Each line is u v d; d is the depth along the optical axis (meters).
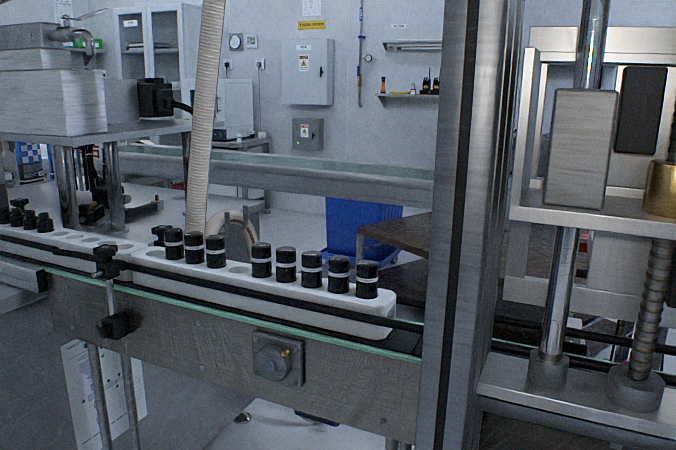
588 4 0.361
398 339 0.689
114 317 0.843
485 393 0.444
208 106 0.890
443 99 0.356
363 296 0.693
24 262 0.958
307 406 0.736
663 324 0.440
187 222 0.954
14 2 4.441
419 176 1.581
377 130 4.197
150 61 4.507
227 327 0.765
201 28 0.856
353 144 4.315
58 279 0.915
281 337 0.721
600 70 0.370
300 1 4.210
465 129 0.356
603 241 0.446
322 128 4.373
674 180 0.356
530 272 2.084
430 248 0.387
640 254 0.435
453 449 0.419
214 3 0.837
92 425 1.145
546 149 3.234
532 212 0.388
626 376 0.416
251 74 4.568
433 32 3.827
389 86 4.068
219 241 0.787
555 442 0.591
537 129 0.447
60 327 0.947
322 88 4.165
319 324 0.716
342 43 4.146
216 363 0.793
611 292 0.453
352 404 0.702
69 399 1.080
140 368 1.267
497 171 0.386
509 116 0.413
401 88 4.031
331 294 0.705
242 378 0.777
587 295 0.462
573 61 0.399
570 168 0.380
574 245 0.406
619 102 0.400
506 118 0.402
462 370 0.399
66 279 0.904
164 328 0.824
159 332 0.832
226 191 4.314
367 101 4.174
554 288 0.419
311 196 4.604
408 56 3.948
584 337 0.627
